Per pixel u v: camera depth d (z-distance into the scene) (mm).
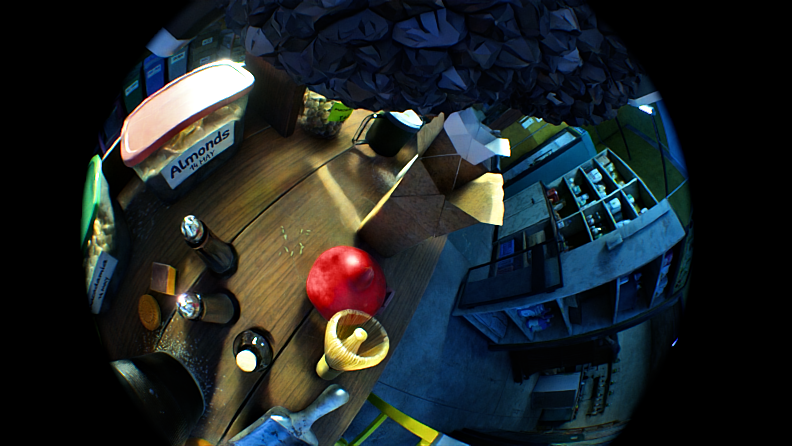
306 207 263
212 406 88
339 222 283
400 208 209
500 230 2177
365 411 827
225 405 101
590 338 701
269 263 210
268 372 157
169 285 106
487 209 182
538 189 1949
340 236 276
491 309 1145
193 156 133
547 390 1550
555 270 875
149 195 115
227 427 82
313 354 196
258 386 141
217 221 184
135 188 92
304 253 239
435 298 1415
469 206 209
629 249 403
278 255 219
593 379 1454
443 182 281
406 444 798
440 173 271
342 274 182
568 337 893
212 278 161
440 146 240
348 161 335
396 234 246
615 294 503
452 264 1651
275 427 120
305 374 179
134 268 79
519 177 2201
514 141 2447
